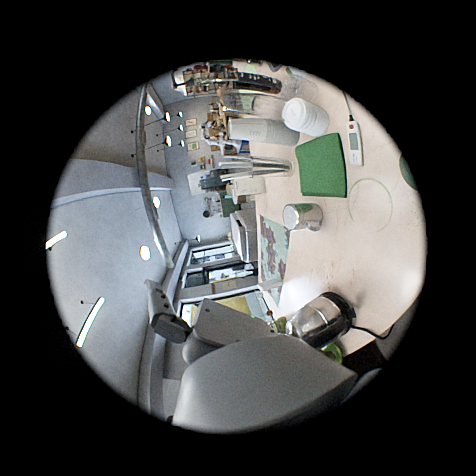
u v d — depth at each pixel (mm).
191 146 3798
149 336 1442
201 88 1645
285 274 511
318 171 199
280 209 445
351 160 106
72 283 405
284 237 464
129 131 1133
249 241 1643
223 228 5952
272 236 577
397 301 57
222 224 5847
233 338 58
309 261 333
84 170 402
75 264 508
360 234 148
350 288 180
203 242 6058
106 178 869
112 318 893
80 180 395
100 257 992
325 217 236
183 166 4181
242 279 3475
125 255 1621
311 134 155
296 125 137
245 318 109
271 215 537
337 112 67
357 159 93
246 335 69
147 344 1281
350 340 147
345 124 74
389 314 67
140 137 1235
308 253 333
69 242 432
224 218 5730
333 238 224
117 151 1056
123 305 1237
